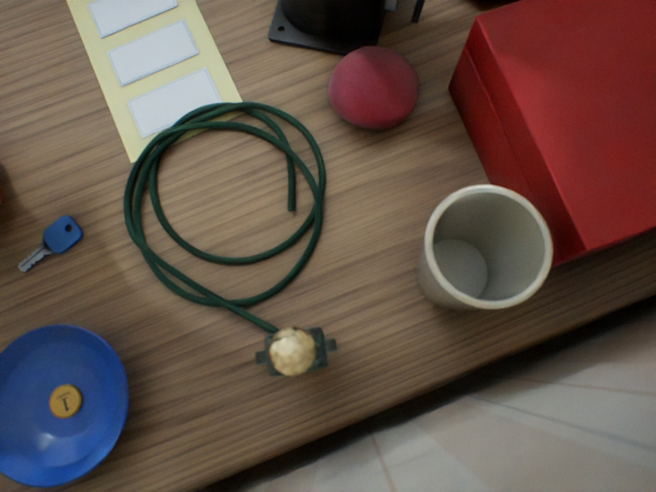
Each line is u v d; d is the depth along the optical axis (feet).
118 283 1.212
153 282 1.210
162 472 1.113
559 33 1.005
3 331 1.197
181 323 1.185
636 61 0.985
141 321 1.190
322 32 1.311
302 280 1.197
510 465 0.582
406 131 1.272
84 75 1.343
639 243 1.186
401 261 1.198
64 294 1.211
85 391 1.146
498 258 1.103
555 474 0.503
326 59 1.326
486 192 0.925
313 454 1.228
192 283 1.186
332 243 1.215
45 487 1.047
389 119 1.196
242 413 1.135
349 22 1.267
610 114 0.963
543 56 0.995
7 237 1.249
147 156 1.284
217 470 1.110
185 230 1.236
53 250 1.223
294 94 1.307
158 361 1.168
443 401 1.208
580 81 0.980
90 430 1.122
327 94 1.303
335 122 1.285
